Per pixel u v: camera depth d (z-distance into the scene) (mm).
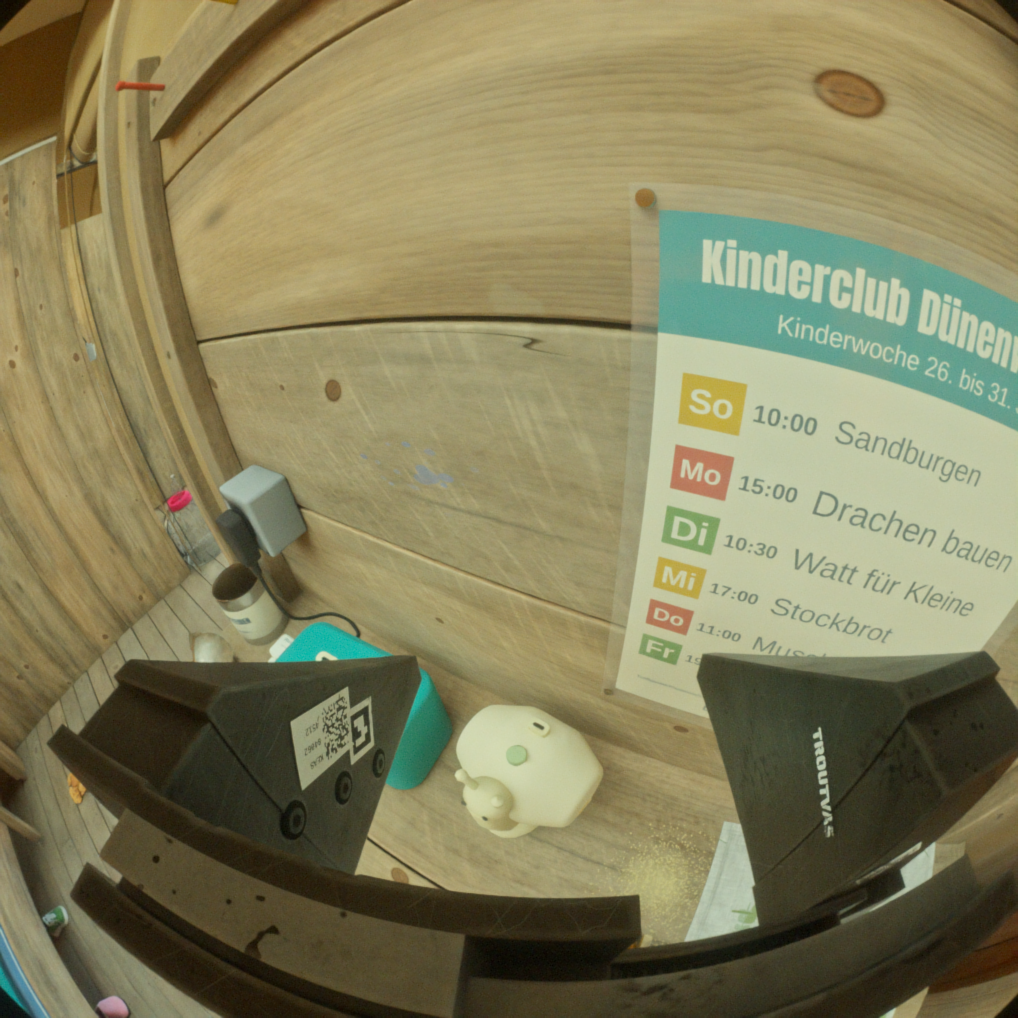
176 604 1506
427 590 347
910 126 52
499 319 189
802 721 61
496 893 249
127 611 1369
